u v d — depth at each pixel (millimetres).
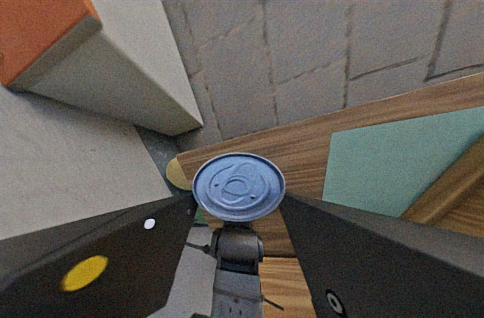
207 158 248
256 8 625
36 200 289
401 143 178
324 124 186
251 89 775
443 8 527
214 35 699
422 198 199
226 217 87
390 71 632
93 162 422
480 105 148
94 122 460
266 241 320
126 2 337
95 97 391
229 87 793
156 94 442
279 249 324
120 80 347
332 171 213
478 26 528
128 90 392
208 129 937
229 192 86
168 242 57
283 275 299
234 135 919
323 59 659
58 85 320
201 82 810
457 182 170
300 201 60
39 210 289
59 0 195
